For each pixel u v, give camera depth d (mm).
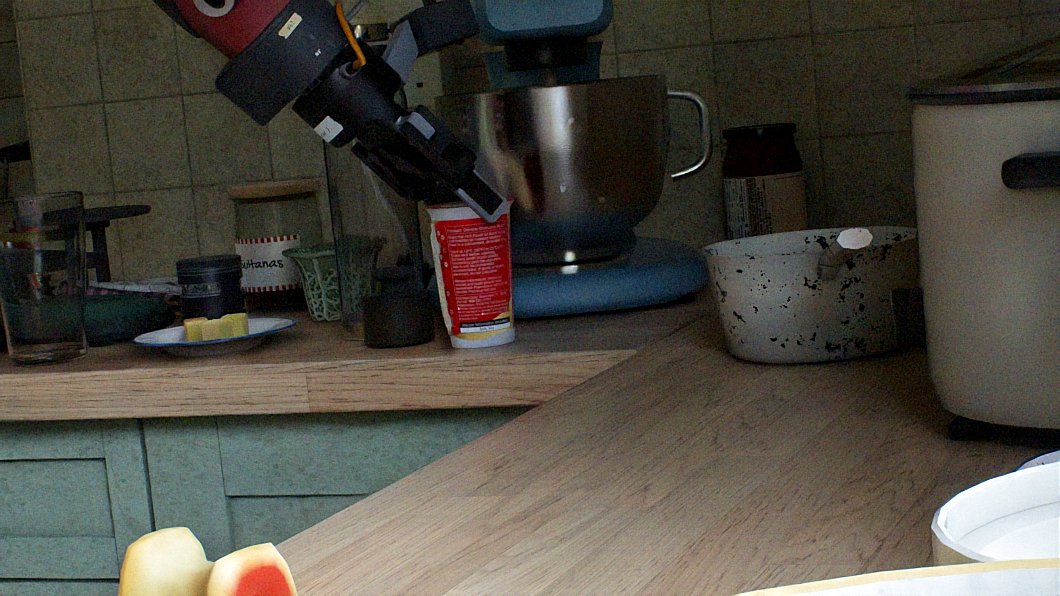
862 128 2058
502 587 873
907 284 1384
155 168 2349
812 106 2073
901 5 2028
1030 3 1984
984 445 1064
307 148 2278
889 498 967
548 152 1709
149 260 2368
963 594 447
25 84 2395
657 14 2117
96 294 2086
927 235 1083
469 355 1573
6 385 1723
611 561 900
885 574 449
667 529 949
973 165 1028
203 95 2314
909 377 1288
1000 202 1017
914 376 1290
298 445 1678
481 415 1617
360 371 1604
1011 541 634
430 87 2174
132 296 1916
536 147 1709
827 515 945
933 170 1062
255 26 1531
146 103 2341
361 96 1555
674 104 2123
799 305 1363
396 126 1559
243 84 1567
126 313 1858
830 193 2079
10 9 2866
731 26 2091
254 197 1965
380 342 1655
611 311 1752
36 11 2376
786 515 953
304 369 1621
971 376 1052
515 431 1235
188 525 1725
